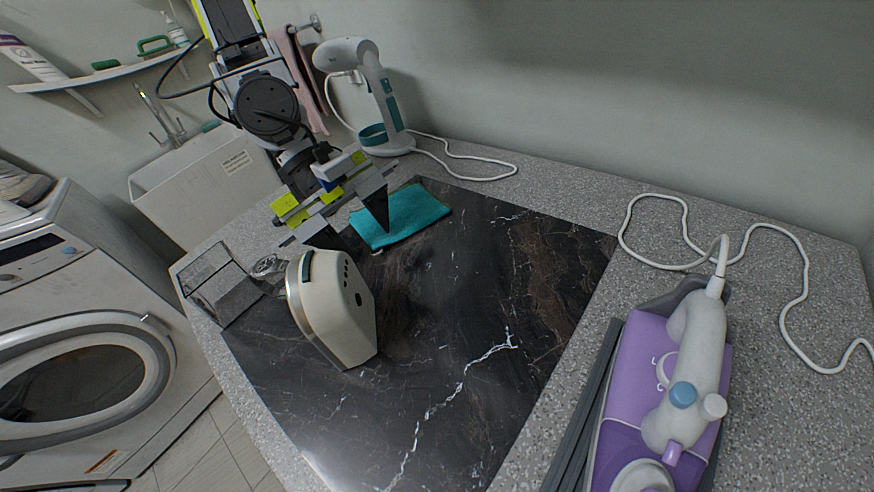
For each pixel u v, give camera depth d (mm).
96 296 681
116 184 1028
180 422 979
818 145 335
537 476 227
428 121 718
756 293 330
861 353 258
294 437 253
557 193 500
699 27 331
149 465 899
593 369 285
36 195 660
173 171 1166
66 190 752
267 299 381
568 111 511
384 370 302
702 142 424
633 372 223
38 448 629
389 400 279
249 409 272
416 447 247
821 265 347
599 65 431
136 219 1137
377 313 354
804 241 380
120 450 798
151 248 1157
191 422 1039
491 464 235
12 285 553
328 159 302
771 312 310
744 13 294
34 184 689
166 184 906
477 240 433
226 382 294
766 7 277
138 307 793
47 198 669
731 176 431
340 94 842
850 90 276
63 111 838
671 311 248
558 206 475
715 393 144
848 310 296
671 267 357
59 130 843
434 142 684
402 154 647
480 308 350
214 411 1083
